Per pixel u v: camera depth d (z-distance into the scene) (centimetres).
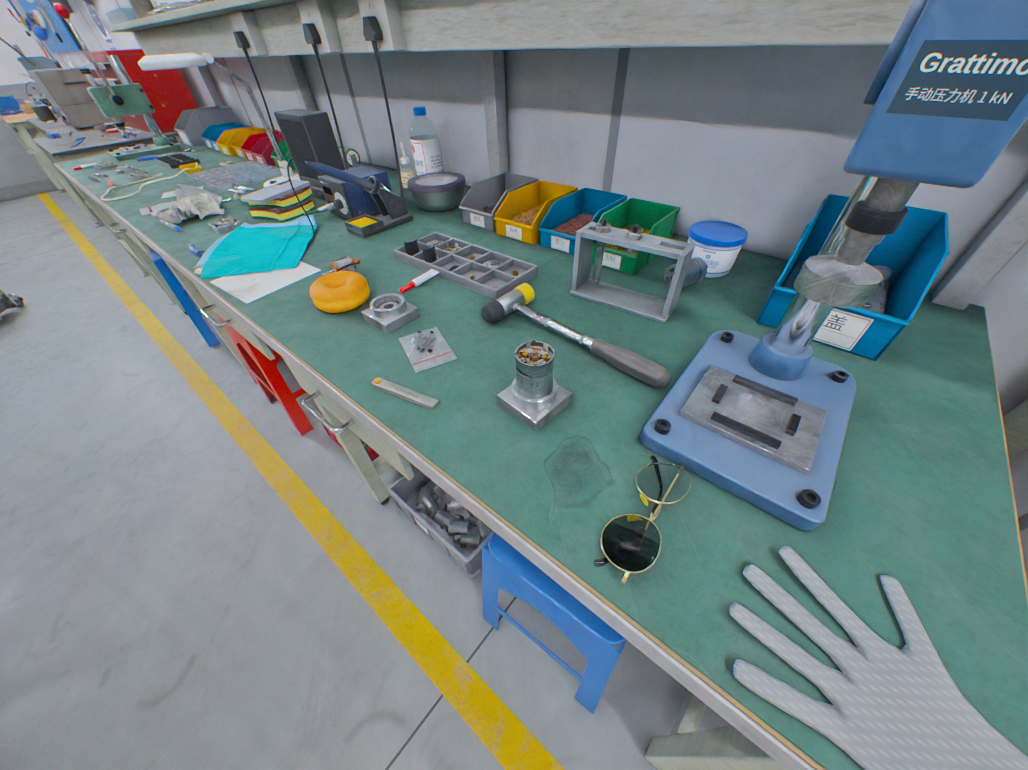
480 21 61.2
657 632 27.1
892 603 27.7
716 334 50.0
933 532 31.8
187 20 117.9
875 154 21.3
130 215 100.9
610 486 36.0
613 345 48.1
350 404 45.4
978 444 38.2
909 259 56.9
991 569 29.4
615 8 49.0
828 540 31.6
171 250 81.9
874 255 59.2
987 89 17.7
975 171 19.3
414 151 97.1
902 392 43.9
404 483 115.4
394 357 51.6
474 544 104.9
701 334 53.4
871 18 36.5
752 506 34.1
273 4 88.1
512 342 53.3
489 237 81.5
